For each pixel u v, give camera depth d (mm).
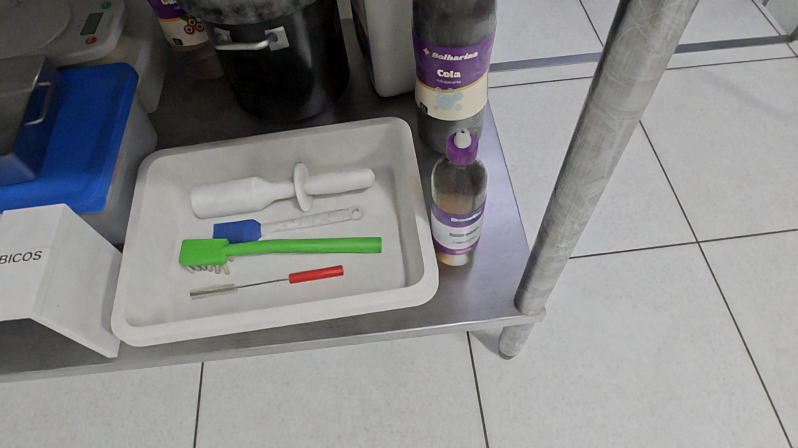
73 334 523
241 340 601
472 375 780
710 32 1181
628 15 251
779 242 874
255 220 679
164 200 673
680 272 854
